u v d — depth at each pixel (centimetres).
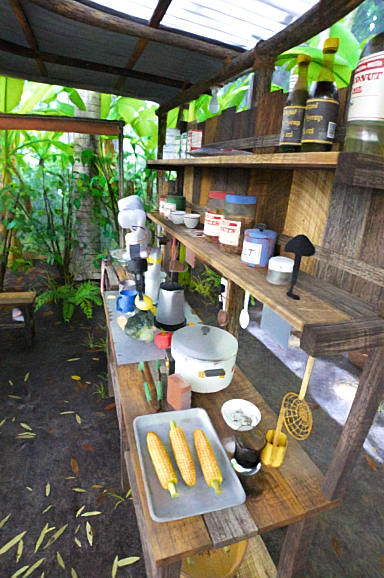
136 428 96.7
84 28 152.5
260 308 399.7
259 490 81.9
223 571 103.4
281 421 86.2
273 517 74.7
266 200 109.9
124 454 149.5
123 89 274.1
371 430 210.7
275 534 143.0
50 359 267.5
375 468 180.3
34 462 171.7
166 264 279.2
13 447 179.6
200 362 110.6
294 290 75.7
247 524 72.8
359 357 277.2
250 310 392.2
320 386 256.5
